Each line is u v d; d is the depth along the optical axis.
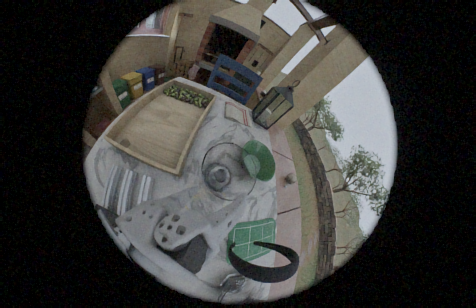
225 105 0.370
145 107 0.152
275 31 0.580
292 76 0.423
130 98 0.568
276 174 0.357
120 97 0.343
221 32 0.601
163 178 0.131
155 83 0.922
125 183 0.064
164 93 0.210
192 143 0.203
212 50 0.824
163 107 0.192
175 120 0.200
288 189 0.353
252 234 0.155
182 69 0.972
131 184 0.076
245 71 0.519
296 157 2.465
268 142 0.412
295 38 0.513
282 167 0.411
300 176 2.037
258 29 0.449
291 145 2.686
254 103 0.980
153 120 0.159
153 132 0.149
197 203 0.146
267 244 0.127
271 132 0.536
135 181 0.088
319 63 0.220
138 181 0.092
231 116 0.333
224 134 0.285
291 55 0.774
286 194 0.329
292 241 0.200
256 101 0.942
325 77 0.267
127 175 0.072
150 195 0.095
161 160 0.139
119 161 0.074
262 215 0.203
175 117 0.204
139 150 0.113
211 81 0.563
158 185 0.118
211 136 0.253
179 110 0.222
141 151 0.115
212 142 0.245
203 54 0.742
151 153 0.130
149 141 0.135
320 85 0.322
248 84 1.109
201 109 0.275
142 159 0.094
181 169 0.148
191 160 0.187
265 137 0.420
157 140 0.149
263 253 0.126
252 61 1.136
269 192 0.261
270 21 0.439
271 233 0.176
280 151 0.479
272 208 0.232
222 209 0.058
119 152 0.079
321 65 0.223
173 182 0.140
